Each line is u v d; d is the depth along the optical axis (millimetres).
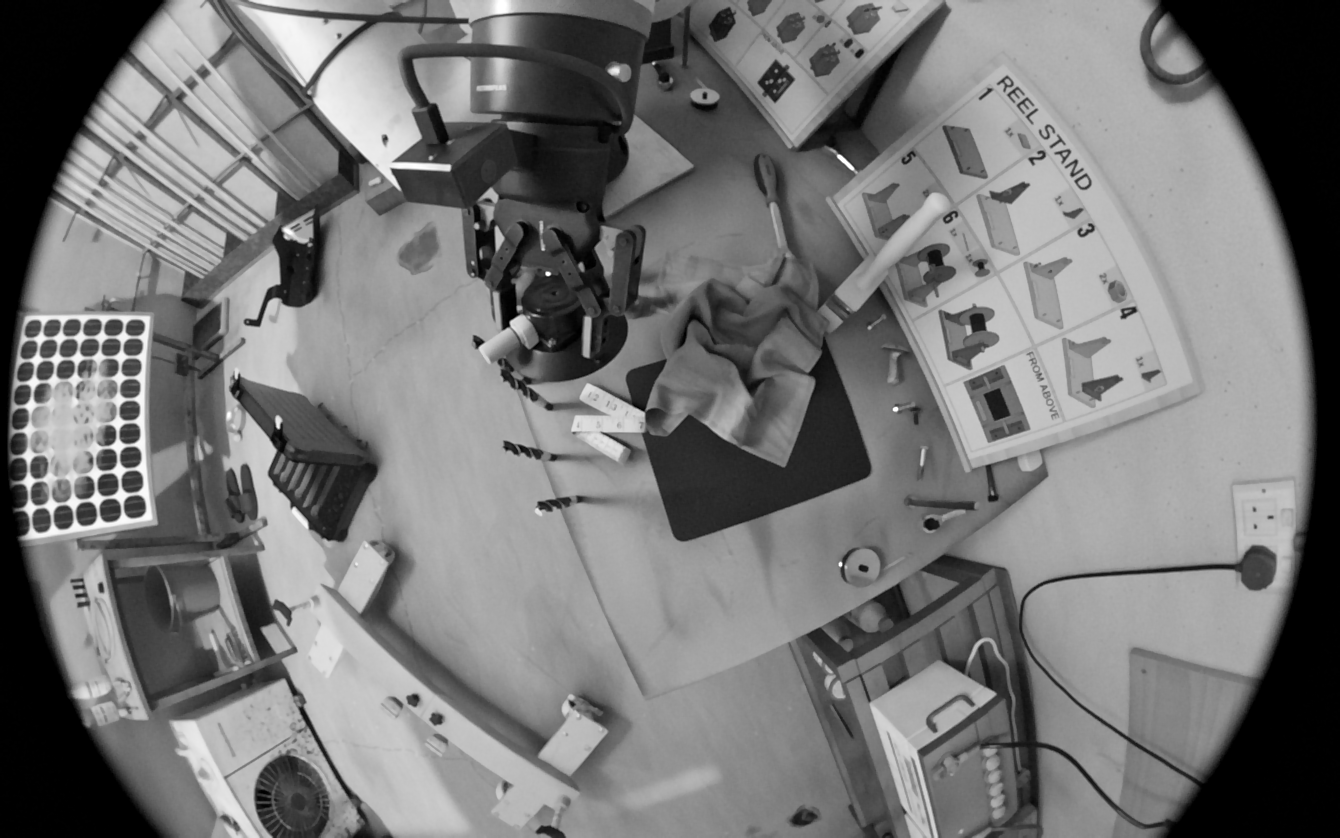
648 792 1098
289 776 942
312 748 1009
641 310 482
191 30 417
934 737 434
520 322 289
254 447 1277
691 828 1069
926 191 401
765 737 1134
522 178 192
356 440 1281
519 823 938
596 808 1083
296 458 877
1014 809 376
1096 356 294
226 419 1295
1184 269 191
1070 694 416
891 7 321
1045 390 353
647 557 448
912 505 447
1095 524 396
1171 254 201
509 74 144
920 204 414
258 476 1258
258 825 566
